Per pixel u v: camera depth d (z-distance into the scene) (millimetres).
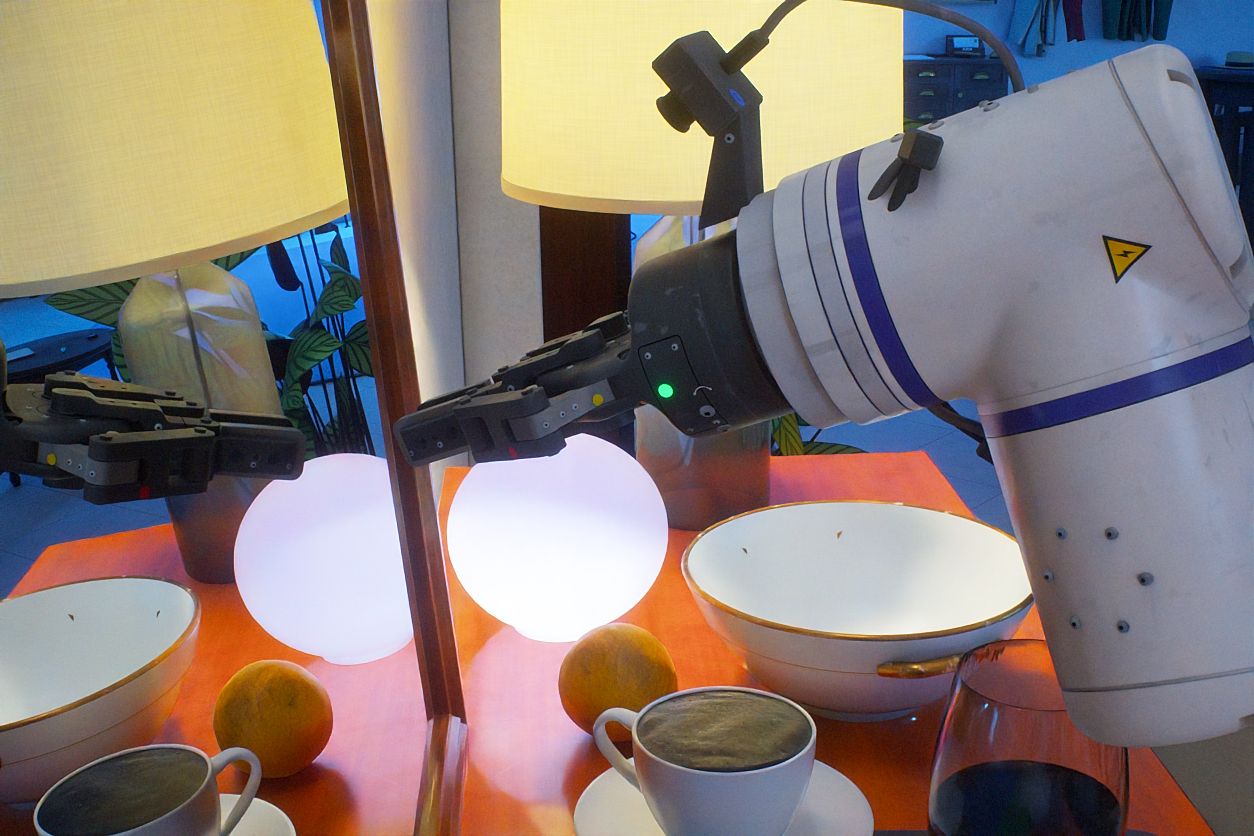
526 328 2272
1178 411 496
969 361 534
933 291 521
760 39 563
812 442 2556
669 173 1054
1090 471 506
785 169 1058
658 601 1107
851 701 884
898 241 524
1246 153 4580
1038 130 509
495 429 597
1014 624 879
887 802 838
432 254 1723
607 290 3470
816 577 1035
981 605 976
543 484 994
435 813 779
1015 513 542
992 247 510
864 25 1068
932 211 519
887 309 529
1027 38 9933
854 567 1037
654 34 1031
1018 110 520
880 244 527
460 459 2129
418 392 844
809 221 543
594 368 587
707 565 985
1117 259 496
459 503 1026
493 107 2175
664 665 889
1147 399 499
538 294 2258
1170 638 500
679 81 560
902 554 1032
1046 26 9915
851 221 534
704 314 570
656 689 882
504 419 592
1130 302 497
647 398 586
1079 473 508
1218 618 496
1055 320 505
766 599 1015
